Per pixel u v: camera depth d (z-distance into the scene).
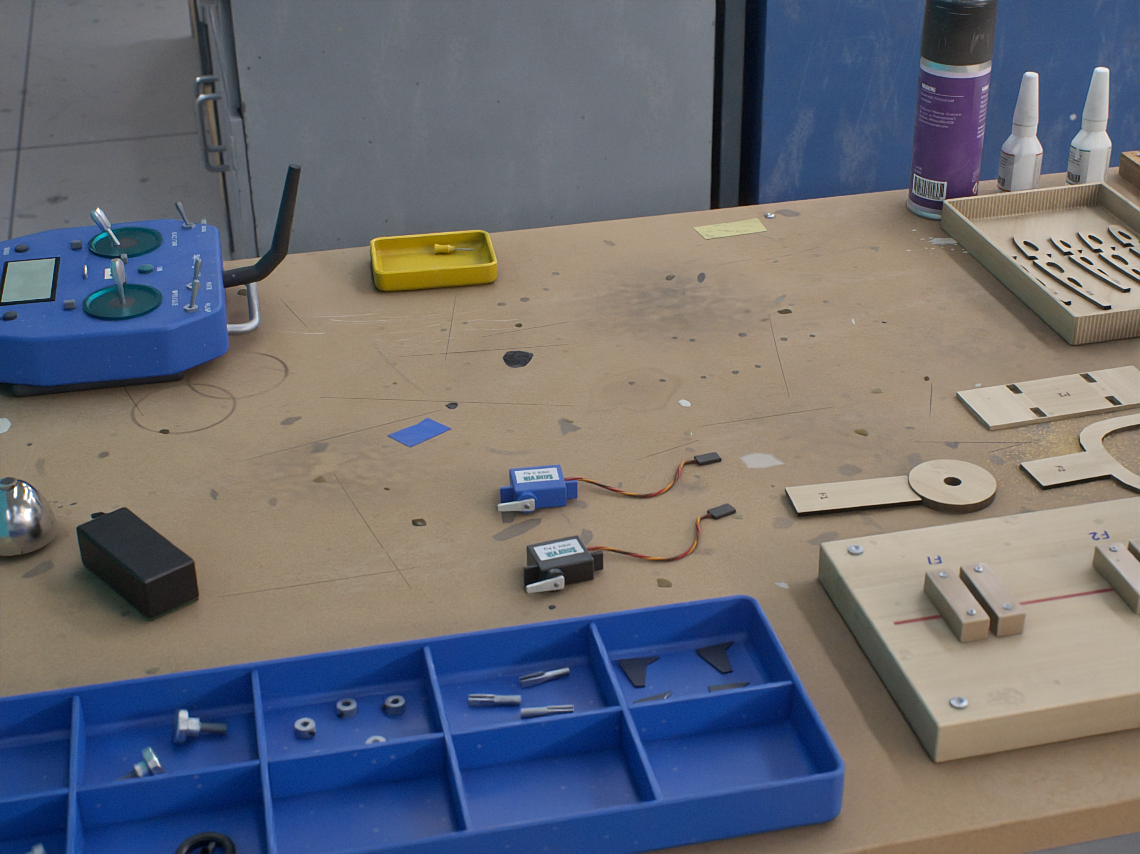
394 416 1.065
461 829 0.739
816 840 0.745
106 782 0.745
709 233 1.295
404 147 2.340
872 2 2.395
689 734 0.798
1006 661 0.814
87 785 0.743
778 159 2.477
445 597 0.901
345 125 2.307
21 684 0.843
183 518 0.969
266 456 1.026
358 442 1.038
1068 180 1.351
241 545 0.945
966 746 0.785
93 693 0.797
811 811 0.746
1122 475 0.990
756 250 1.269
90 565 0.918
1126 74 2.541
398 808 0.759
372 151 2.333
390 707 0.812
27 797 0.737
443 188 2.381
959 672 0.807
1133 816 0.770
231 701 0.816
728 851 0.740
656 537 0.947
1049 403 1.063
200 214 3.542
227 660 0.858
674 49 2.362
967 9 1.232
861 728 0.807
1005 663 0.812
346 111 2.298
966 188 1.302
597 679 0.833
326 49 2.252
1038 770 0.781
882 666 0.834
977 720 0.779
